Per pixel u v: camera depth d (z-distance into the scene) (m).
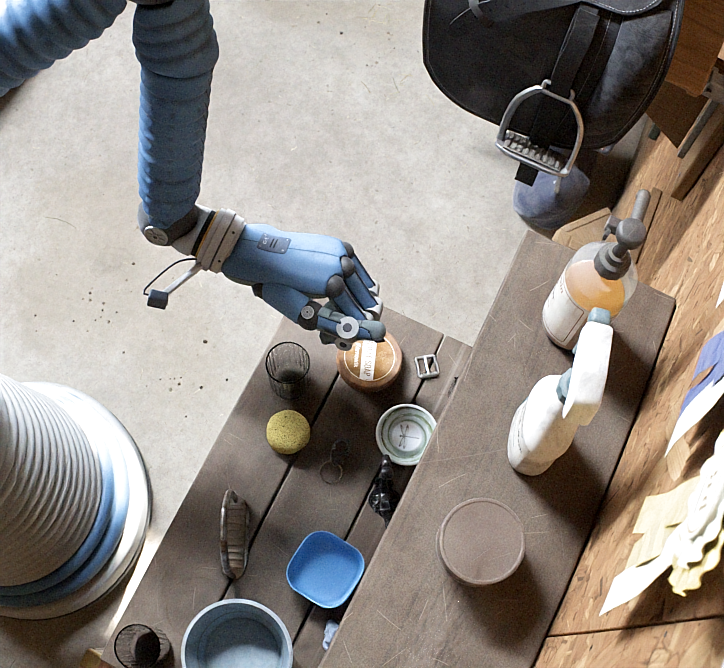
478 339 0.957
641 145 2.361
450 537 0.827
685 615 0.515
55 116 2.530
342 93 2.561
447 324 2.327
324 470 1.324
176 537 1.288
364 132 2.517
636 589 0.560
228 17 2.655
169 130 0.967
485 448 0.918
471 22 0.999
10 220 2.414
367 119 2.532
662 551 0.531
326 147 2.498
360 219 2.424
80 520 1.846
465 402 0.933
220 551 1.158
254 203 2.436
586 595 0.789
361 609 0.863
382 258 2.386
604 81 0.981
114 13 0.807
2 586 1.852
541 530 0.890
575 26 0.942
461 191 2.458
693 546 0.423
